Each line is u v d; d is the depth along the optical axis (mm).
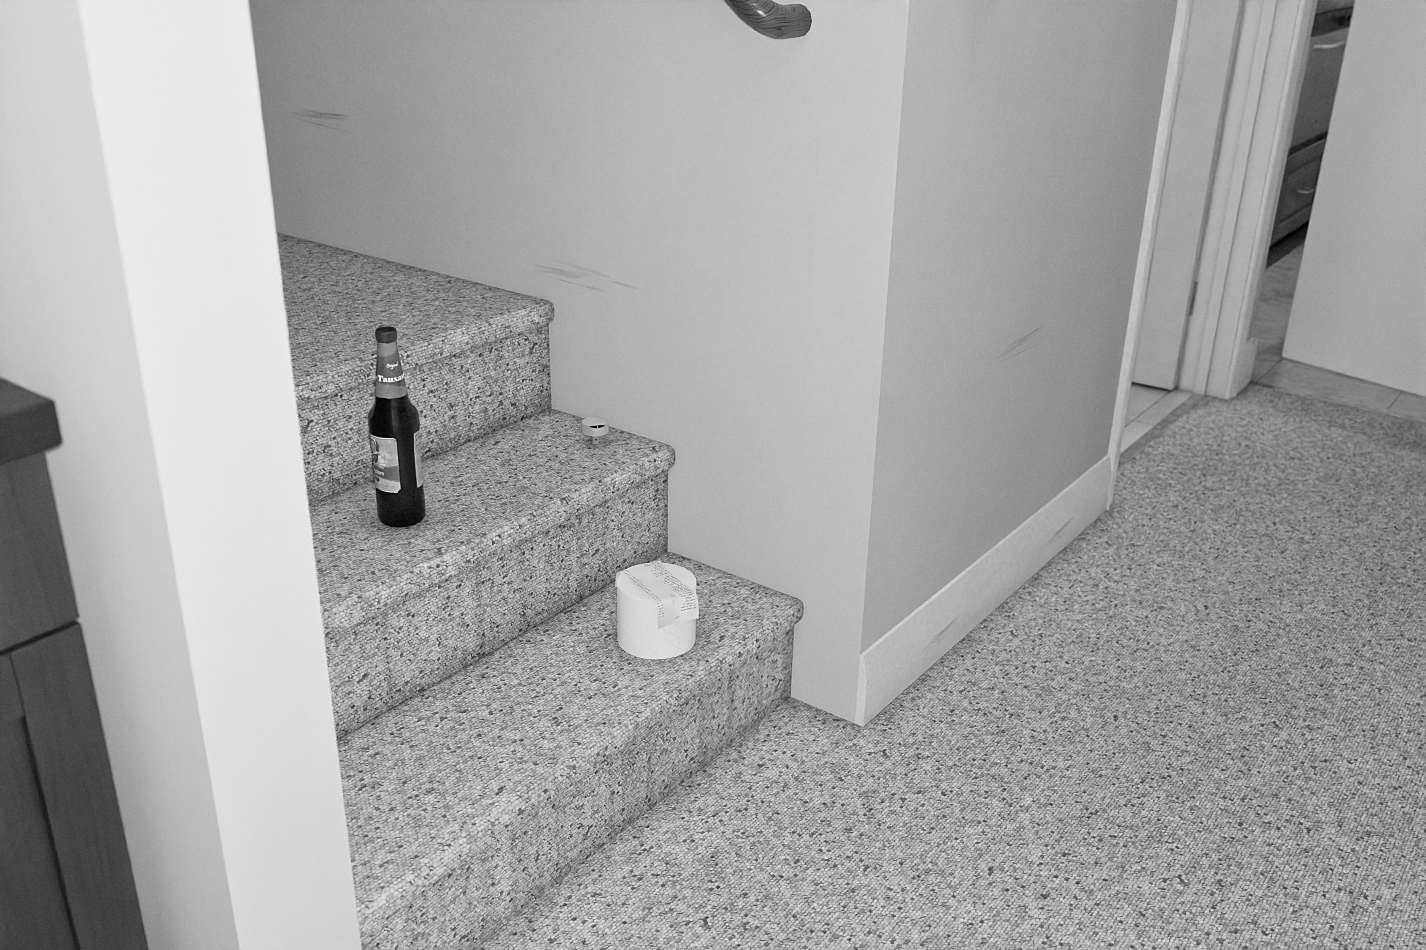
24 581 943
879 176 1701
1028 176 2026
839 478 1898
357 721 1682
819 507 1938
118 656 1072
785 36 1665
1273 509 2786
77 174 867
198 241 908
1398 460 3048
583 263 2070
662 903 1661
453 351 1972
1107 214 2353
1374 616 2371
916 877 1714
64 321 944
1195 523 2716
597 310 2084
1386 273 3453
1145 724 2044
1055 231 2174
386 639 1686
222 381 953
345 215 2392
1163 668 2196
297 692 1090
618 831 1782
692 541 2120
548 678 1789
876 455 1851
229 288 938
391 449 1721
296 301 2095
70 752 1010
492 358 2074
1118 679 2162
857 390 1830
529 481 1928
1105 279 2434
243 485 992
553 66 1977
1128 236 2475
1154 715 2068
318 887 1170
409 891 1425
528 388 2161
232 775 1056
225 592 1004
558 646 1866
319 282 2199
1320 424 3252
